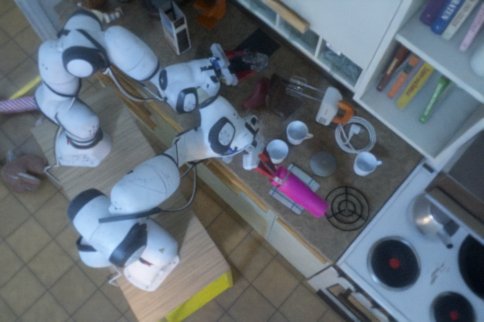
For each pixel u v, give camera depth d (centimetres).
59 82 140.9
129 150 190.6
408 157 189.2
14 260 259.5
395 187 184.7
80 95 295.7
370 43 110.9
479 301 170.2
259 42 207.6
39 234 264.7
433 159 127.0
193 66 155.1
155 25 210.4
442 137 128.7
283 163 187.9
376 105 132.0
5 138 285.0
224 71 161.2
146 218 143.9
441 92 116.9
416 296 170.6
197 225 180.0
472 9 94.7
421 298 170.3
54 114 155.4
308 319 250.0
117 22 210.8
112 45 132.9
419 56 113.4
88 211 109.2
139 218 111.8
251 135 140.9
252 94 191.8
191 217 181.1
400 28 103.9
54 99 147.3
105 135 187.5
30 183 268.1
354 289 179.0
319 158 187.0
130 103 252.0
